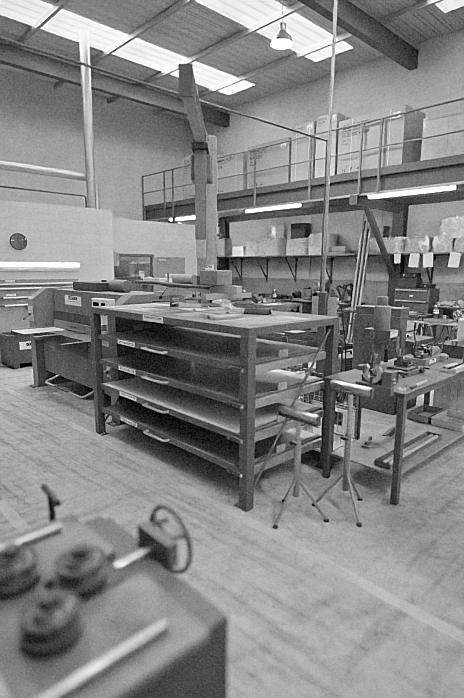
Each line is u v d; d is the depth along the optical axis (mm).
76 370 6176
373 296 11675
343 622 2351
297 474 3269
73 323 6416
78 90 12930
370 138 9123
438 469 4145
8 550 1317
